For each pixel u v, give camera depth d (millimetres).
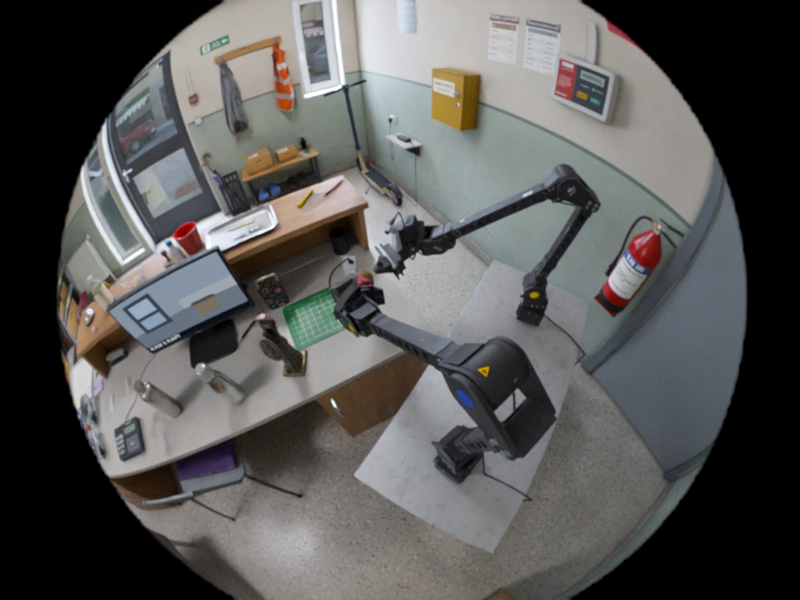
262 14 1528
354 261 731
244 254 942
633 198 961
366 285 835
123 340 979
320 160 3071
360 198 1095
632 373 1273
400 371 1075
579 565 856
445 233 791
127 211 2084
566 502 1144
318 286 1149
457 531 602
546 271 842
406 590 923
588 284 1404
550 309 1033
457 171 2026
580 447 1327
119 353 896
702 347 802
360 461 1377
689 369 894
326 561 1026
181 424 778
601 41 631
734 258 518
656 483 1049
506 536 1080
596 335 1473
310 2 1708
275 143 2651
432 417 812
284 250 1226
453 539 1100
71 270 1687
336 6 1812
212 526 1064
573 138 1095
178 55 1332
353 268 729
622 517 986
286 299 1076
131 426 710
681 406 959
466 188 2029
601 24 531
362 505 1230
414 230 811
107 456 601
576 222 675
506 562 982
